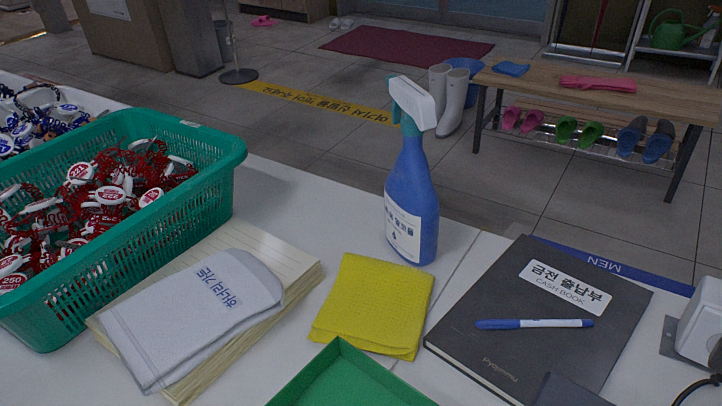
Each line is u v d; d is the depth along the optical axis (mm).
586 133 2457
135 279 732
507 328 610
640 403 550
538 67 2512
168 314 598
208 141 826
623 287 664
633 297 649
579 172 2488
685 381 570
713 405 546
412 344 593
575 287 667
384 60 3826
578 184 2405
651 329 629
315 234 805
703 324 551
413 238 700
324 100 3297
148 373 534
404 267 700
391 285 682
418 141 645
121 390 588
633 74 3434
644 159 2243
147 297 622
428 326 645
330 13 4883
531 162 2581
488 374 565
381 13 4863
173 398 557
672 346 606
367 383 578
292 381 544
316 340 621
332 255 763
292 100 3316
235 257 678
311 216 844
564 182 2423
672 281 1874
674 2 3360
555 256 717
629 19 3549
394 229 732
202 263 670
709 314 541
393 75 652
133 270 692
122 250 657
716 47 3322
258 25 4681
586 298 651
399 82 628
